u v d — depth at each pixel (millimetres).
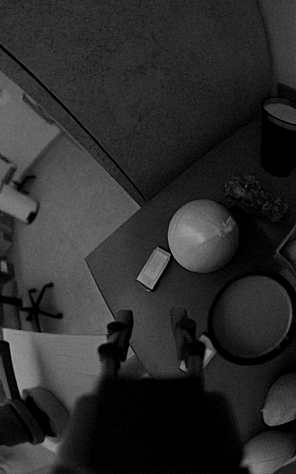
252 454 58
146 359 223
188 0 58
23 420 136
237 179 227
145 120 212
